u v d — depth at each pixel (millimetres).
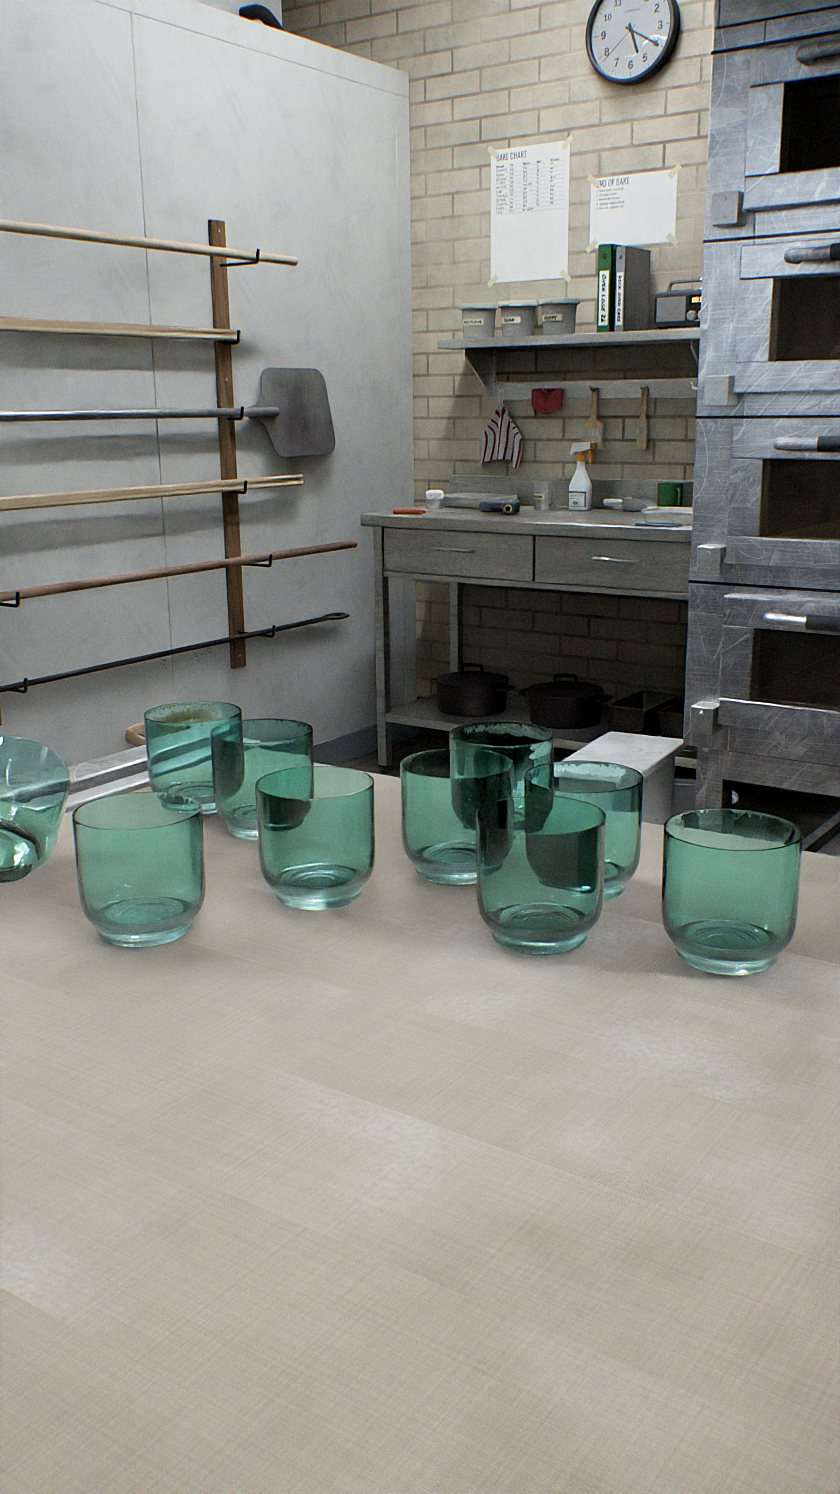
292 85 4102
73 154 3464
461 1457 467
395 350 4715
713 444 2571
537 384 4544
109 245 3600
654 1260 572
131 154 3621
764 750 2648
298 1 4761
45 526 3548
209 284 3925
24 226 3193
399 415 4787
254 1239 590
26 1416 489
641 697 4315
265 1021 797
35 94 3345
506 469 4691
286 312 4217
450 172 4564
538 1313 540
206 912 969
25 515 3490
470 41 4418
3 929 943
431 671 5069
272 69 4022
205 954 895
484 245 4550
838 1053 750
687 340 4089
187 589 4019
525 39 4307
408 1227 597
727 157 2439
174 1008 816
